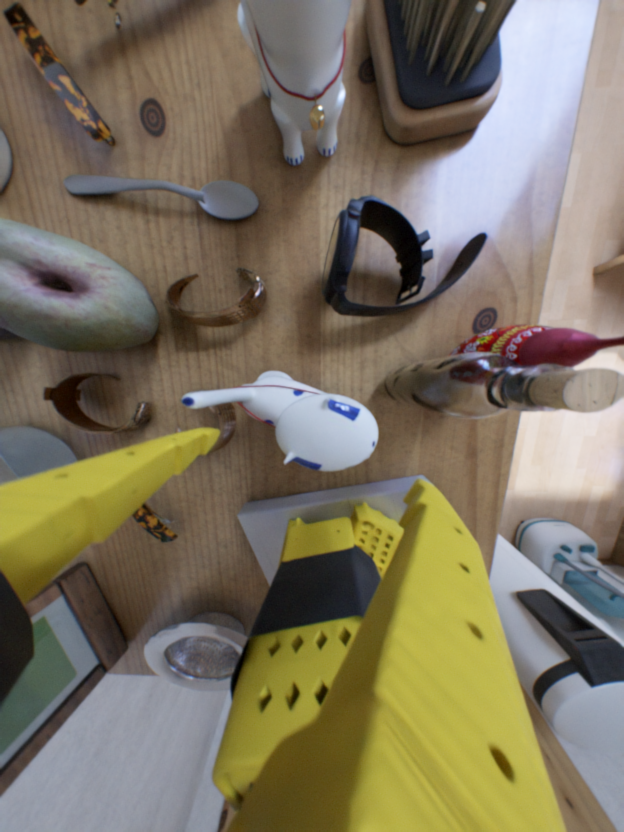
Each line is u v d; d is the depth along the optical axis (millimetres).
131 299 102
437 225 125
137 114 119
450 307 134
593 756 559
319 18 69
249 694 52
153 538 177
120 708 320
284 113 97
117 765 315
